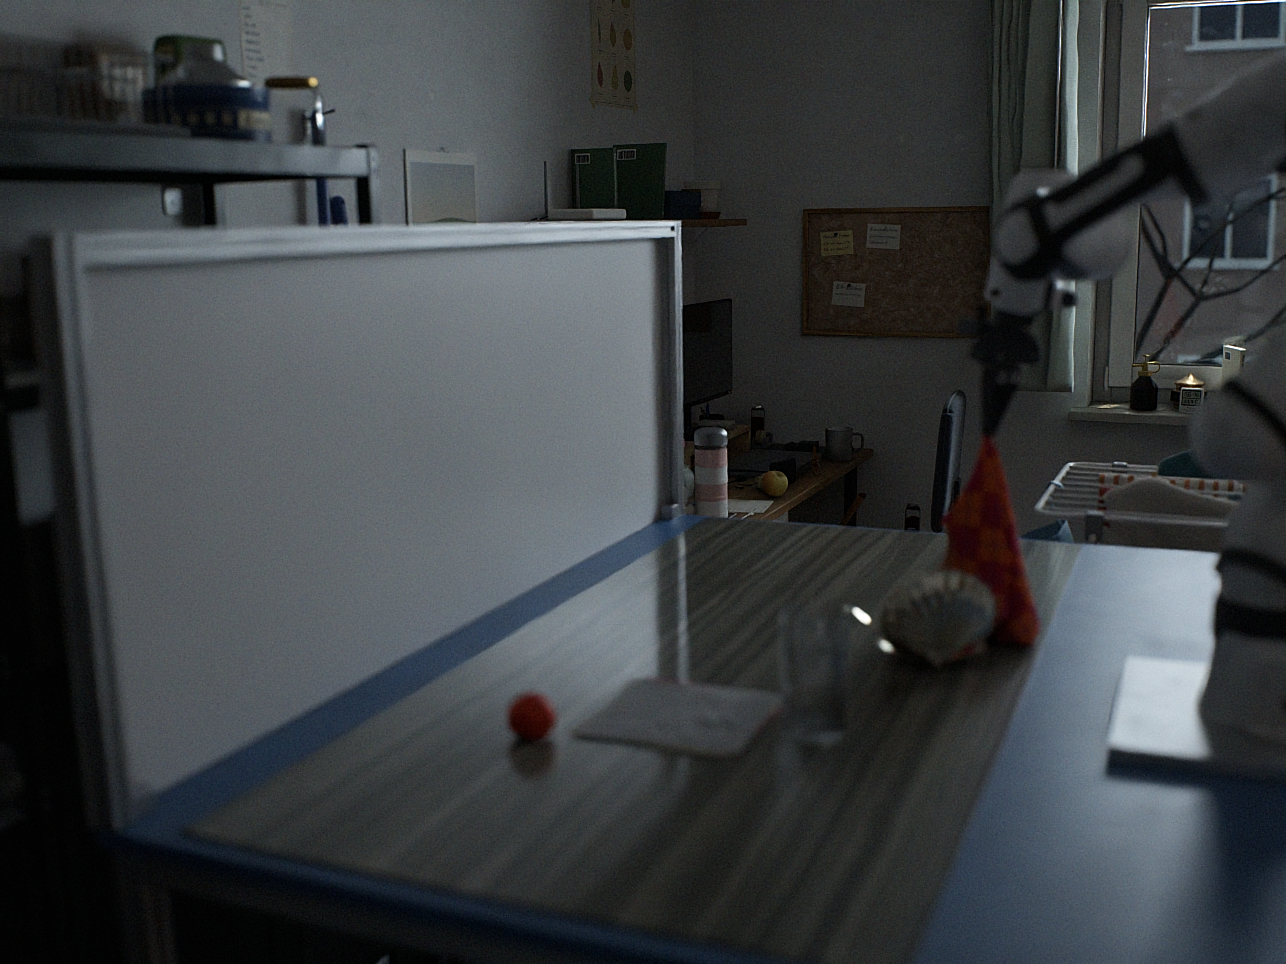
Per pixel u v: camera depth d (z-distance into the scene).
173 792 1.384
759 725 1.532
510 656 1.805
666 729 1.524
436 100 2.956
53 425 1.219
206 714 1.447
